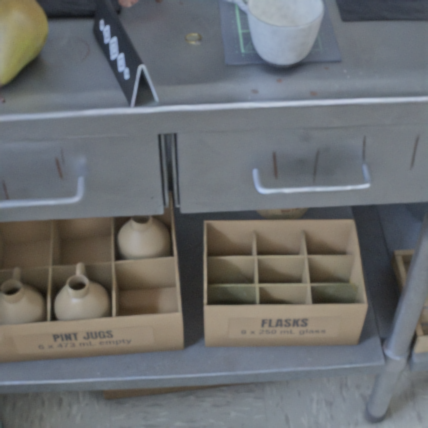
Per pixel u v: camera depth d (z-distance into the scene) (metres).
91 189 0.954
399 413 1.560
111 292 1.441
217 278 1.422
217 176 0.951
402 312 1.265
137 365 1.347
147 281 1.429
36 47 0.868
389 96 0.867
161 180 0.955
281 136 0.909
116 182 0.948
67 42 0.931
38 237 1.511
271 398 1.584
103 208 0.981
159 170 0.939
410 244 1.519
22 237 1.507
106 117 0.855
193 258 1.497
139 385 1.347
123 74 0.860
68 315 1.299
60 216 0.987
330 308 1.287
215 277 1.420
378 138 0.920
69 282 1.298
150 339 1.331
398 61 0.908
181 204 0.985
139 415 1.559
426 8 0.974
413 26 0.953
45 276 1.391
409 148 0.935
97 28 0.926
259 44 0.868
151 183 0.953
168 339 1.337
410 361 1.373
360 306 1.284
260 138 0.909
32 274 1.383
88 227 1.504
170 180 1.622
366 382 1.606
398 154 0.942
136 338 1.325
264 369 1.342
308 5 0.883
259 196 0.982
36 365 1.345
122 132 0.873
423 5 0.978
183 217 1.563
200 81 0.882
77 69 0.897
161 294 1.439
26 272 1.377
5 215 0.979
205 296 1.294
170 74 0.890
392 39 0.935
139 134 0.879
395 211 1.574
